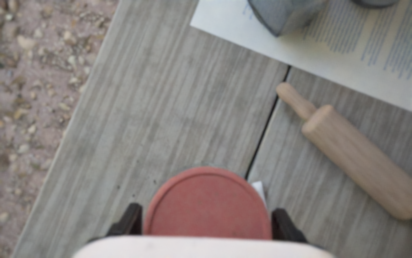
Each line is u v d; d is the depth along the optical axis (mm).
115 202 382
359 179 353
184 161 385
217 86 389
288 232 167
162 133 386
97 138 386
